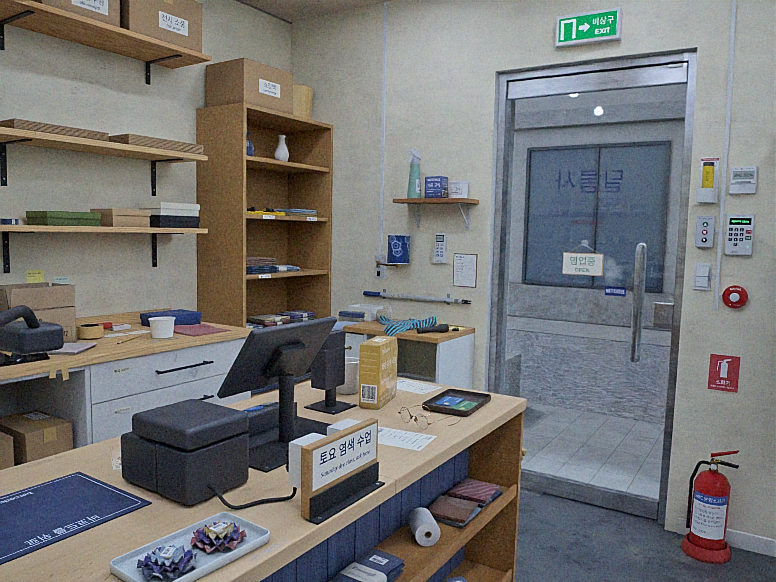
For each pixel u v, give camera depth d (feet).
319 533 3.110
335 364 5.167
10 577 2.545
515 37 9.999
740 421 8.608
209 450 3.329
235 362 3.938
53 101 8.579
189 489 3.239
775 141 8.132
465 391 5.665
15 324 2.957
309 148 12.372
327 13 11.960
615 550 8.632
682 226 8.997
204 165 10.676
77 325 8.507
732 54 8.297
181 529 2.923
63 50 8.636
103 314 9.499
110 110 9.335
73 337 8.136
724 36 8.363
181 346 8.499
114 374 7.705
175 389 8.530
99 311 9.438
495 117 10.363
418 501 5.111
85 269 9.192
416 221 11.272
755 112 8.234
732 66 8.310
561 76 9.864
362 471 3.519
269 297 12.530
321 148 12.206
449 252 10.950
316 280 12.517
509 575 5.702
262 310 12.385
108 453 4.022
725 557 8.302
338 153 12.124
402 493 4.871
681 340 8.966
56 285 8.339
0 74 7.947
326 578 4.082
